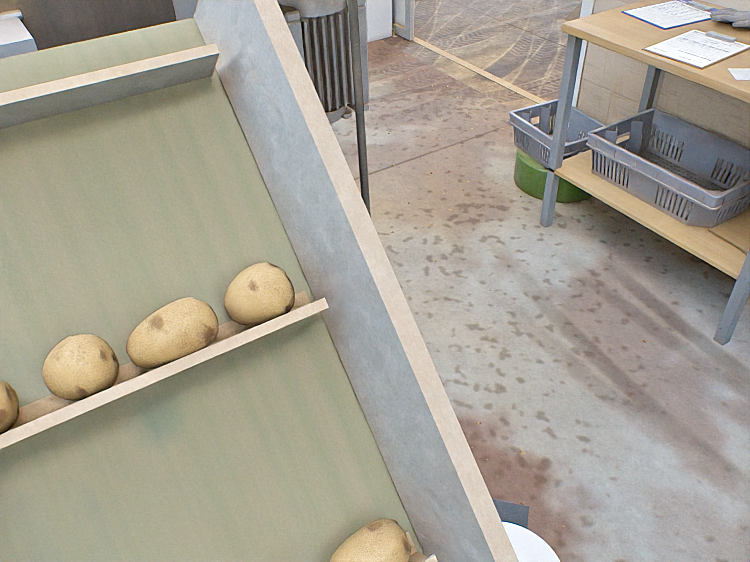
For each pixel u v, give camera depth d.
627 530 1.890
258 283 0.576
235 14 0.595
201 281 0.608
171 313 0.540
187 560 0.564
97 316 0.572
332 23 0.653
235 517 0.584
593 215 3.096
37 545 0.527
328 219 0.587
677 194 2.472
